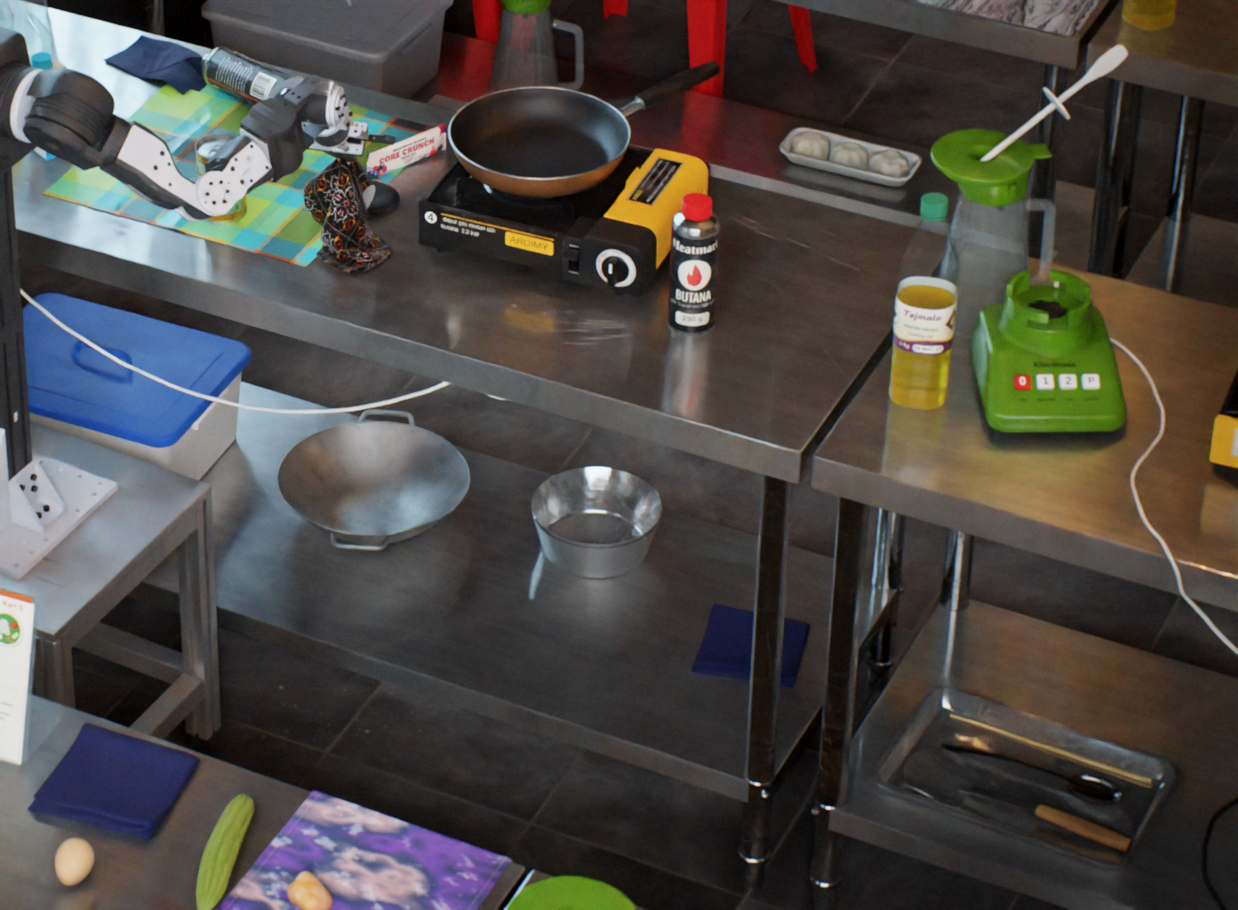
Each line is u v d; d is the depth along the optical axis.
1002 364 4.697
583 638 5.309
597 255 4.956
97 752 4.163
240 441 5.757
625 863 5.184
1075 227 6.262
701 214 4.818
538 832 5.244
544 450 6.065
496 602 5.387
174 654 5.393
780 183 6.401
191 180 4.745
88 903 3.965
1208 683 5.193
